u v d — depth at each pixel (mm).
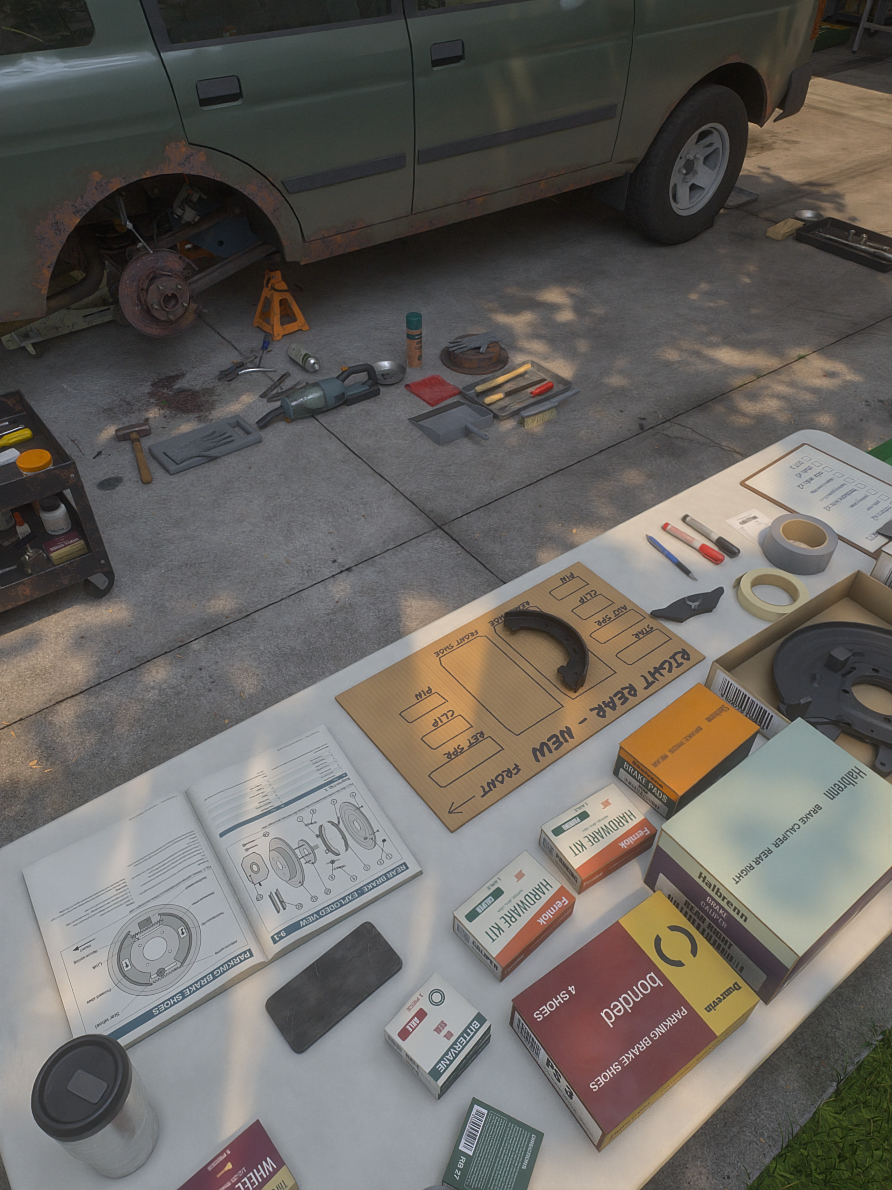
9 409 2414
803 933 920
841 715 1250
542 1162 880
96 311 3658
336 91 2886
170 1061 943
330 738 1241
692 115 3971
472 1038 913
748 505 1670
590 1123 872
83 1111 760
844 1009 1710
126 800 1176
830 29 7517
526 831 1149
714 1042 920
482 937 1001
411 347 3454
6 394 2386
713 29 3731
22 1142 889
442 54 3046
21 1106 912
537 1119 907
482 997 994
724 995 939
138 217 3554
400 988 1000
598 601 1461
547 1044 901
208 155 2743
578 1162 880
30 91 2394
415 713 1282
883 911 1077
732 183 4410
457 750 1234
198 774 1208
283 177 2931
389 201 3248
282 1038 960
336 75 2856
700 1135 1550
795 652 1362
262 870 1083
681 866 1011
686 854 991
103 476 2952
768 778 1061
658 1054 896
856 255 4282
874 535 1601
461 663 1355
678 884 1033
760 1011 988
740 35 3845
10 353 3551
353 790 1178
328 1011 972
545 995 936
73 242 3394
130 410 3257
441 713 1282
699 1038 907
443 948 1034
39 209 2542
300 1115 907
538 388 3353
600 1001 932
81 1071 780
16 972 1010
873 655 1363
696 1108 917
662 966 960
